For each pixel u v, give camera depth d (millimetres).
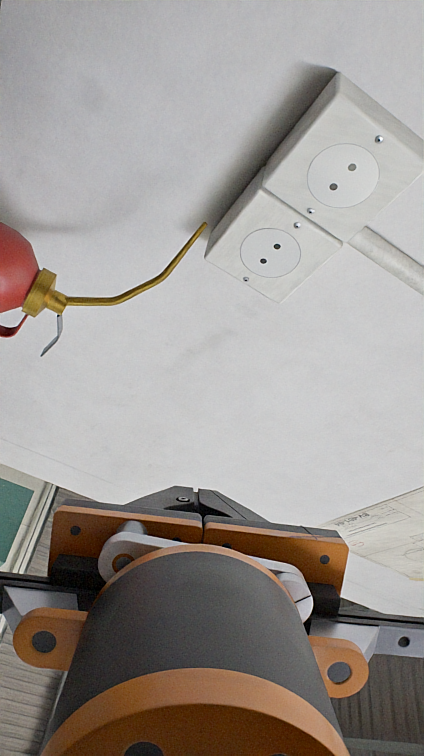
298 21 331
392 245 446
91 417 767
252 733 76
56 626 126
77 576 144
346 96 332
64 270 541
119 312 577
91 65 375
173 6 337
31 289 427
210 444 770
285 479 814
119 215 475
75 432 811
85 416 767
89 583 144
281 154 377
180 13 339
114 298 444
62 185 460
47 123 416
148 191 450
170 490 218
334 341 555
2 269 405
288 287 461
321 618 146
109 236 496
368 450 709
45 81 389
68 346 642
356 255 465
